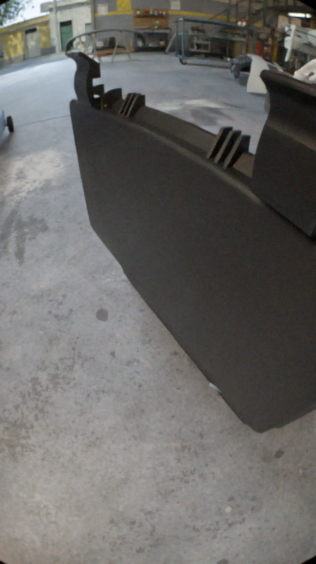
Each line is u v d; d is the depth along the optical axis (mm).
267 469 399
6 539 286
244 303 220
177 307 348
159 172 240
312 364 172
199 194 207
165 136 217
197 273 267
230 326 255
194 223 232
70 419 470
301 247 144
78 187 953
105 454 430
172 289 336
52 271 701
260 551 285
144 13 5437
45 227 815
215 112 1583
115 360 551
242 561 275
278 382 220
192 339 352
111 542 315
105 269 704
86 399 497
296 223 130
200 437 451
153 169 246
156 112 236
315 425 442
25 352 556
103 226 471
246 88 2366
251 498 364
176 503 370
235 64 2287
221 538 316
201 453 431
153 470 412
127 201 333
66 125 1438
